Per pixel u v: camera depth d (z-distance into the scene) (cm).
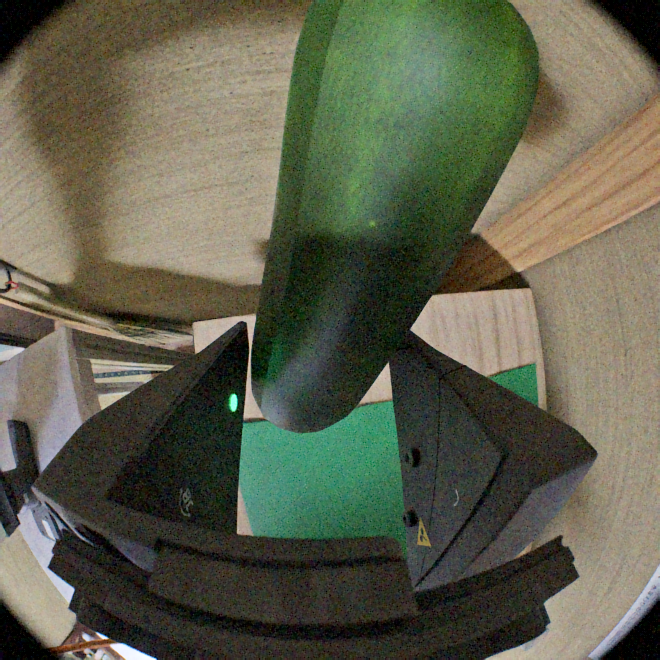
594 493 18.7
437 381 6.2
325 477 25.3
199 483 5.3
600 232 18.6
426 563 5.5
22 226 14.3
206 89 11.7
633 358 16.1
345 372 7.4
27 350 20.9
